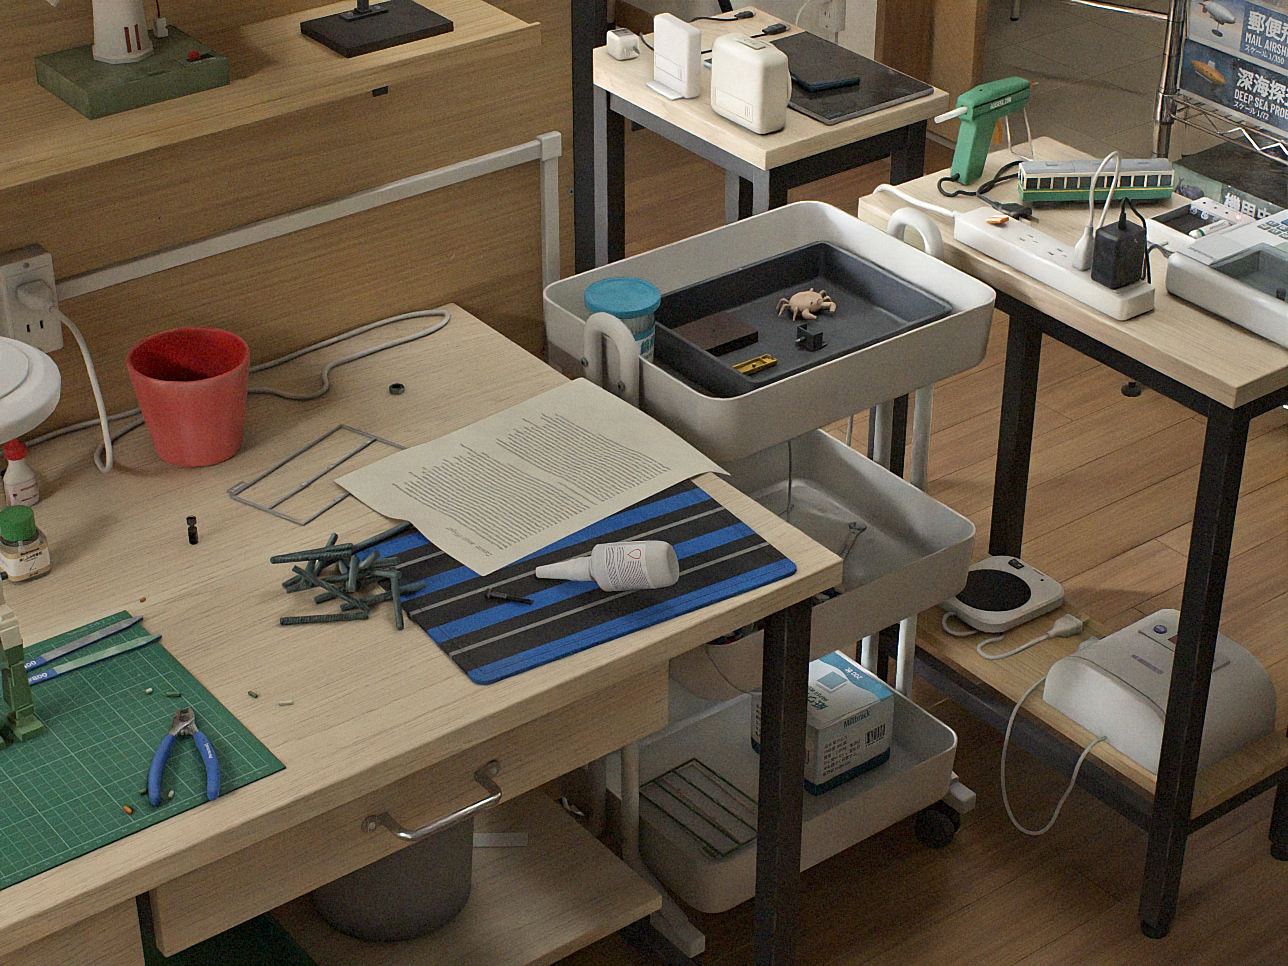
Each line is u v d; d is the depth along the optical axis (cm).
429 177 235.9
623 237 315.9
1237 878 278.9
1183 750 255.8
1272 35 333.0
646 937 247.4
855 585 261.8
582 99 244.8
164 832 173.7
